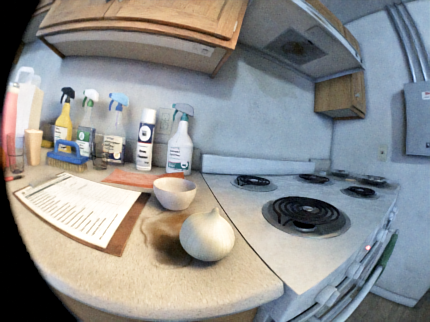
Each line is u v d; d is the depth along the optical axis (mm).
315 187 611
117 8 186
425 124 478
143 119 436
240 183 616
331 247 187
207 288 94
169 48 435
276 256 170
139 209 202
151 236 150
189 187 322
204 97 675
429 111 452
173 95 598
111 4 167
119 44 334
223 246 137
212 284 103
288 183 650
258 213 318
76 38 155
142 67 504
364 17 867
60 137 212
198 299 75
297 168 894
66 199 89
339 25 779
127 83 474
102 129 419
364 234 211
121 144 397
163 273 95
